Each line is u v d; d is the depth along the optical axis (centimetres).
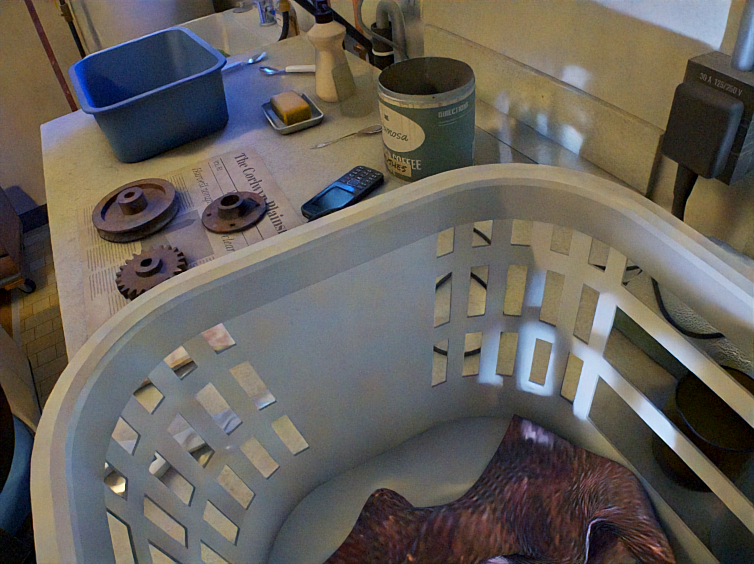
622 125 66.3
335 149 83.7
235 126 93.4
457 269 39.2
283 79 106.2
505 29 79.9
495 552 34.1
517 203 36.5
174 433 49.6
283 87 103.3
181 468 32.7
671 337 31.6
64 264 70.4
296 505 43.2
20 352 177.8
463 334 42.5
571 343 39.7
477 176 35.9
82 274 68.3
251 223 70.7
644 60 60.8
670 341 31.7
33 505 21.8
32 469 23.1
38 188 237.9
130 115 81.8
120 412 28.7
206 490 34.6
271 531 40.9
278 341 35.5
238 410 36.3
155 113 84.0
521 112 82.9
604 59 66.1
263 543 39.8
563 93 73.1
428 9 95.0
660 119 62.6
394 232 35.4
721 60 50.0
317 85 94.6
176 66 108.7
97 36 175.8
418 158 70.5
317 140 86.4
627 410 46.2
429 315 40.4
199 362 33.2
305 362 37.4
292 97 91.5
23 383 163.7
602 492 36.0
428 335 41.4
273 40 144.7
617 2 60.4
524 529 37.7
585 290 57.1
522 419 43.7
